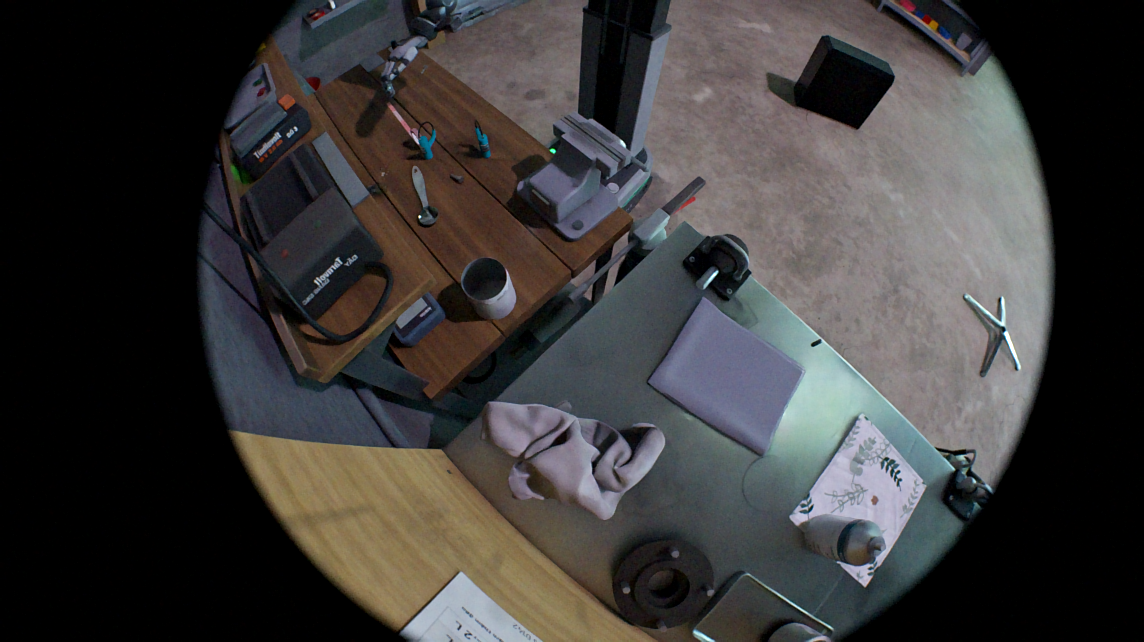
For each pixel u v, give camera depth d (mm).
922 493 499
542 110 1915
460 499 366
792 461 515
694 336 576
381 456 284
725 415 525
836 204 1898
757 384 558
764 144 2013
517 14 2348
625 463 444
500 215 693
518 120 1865
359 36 1732
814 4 3203
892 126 2365
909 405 1448
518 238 677
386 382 435
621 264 896
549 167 661
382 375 417
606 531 448
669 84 2136
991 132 2838
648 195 1748
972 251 1951
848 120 2177
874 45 3018
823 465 515
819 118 2219
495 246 665
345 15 1554
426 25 615
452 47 2113
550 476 418
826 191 1928
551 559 422
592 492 419
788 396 554
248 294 303
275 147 366
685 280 625
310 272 266
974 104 3040
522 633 198
